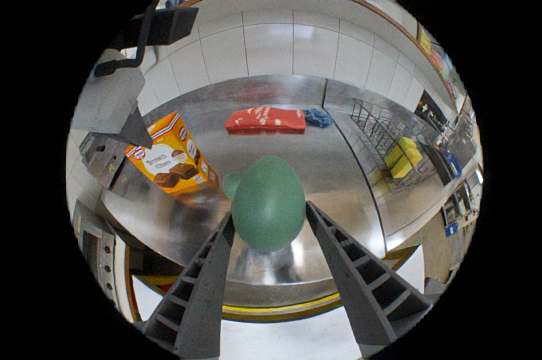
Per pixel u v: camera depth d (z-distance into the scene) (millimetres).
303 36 268
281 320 128
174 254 160
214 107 529
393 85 337
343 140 360
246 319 132
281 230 64
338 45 272
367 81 386
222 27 207
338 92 452
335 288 610
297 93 488
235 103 525
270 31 255
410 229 153
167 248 165
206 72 386
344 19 137
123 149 367
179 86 404
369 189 255
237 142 363
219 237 61
